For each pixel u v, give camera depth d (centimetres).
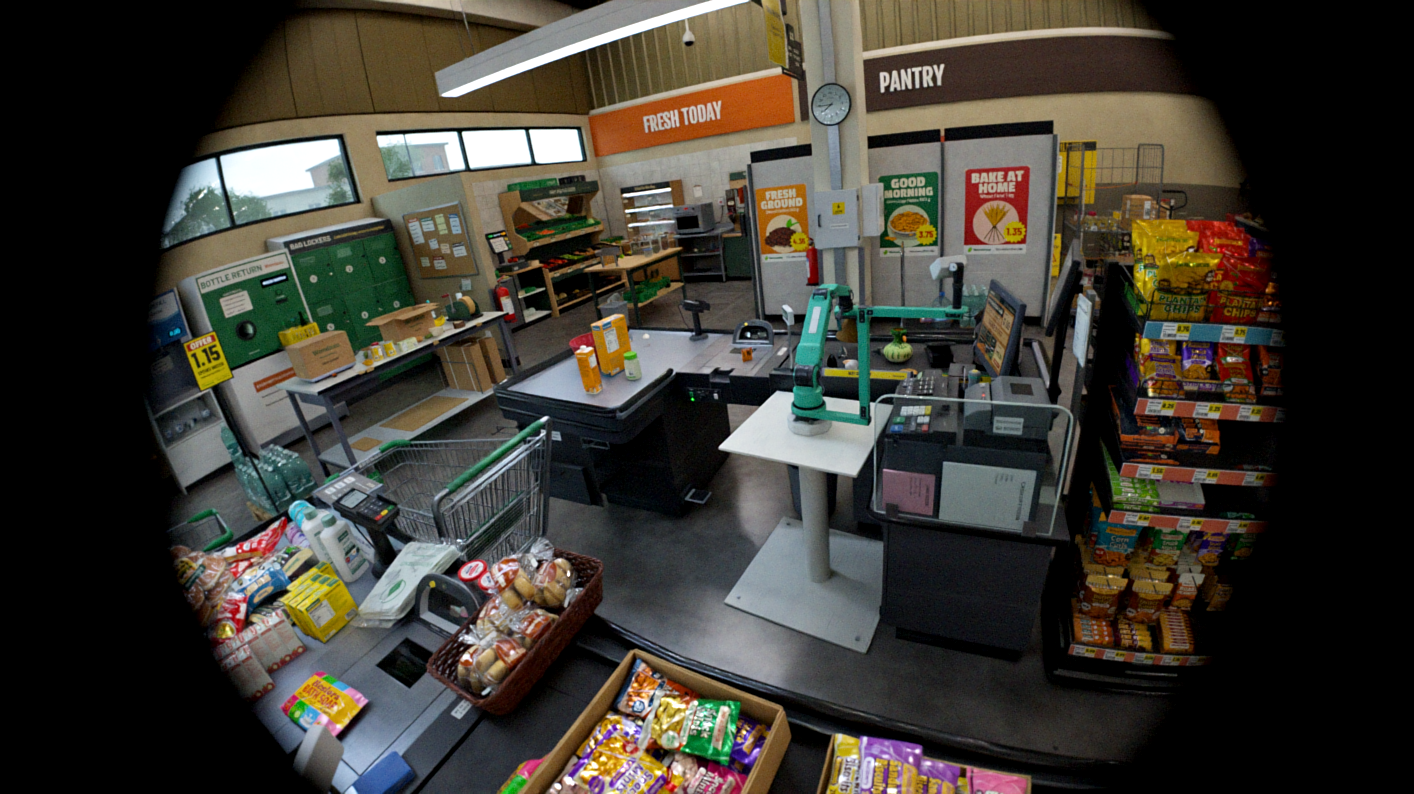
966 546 159.9
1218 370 114.9
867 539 244.5
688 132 848.3
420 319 407.4
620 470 281.1
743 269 853.3
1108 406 145.7
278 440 434.0
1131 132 585.3
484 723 90.5
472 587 117.6
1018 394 138.7
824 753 79.1
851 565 230.1
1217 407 108.3
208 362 257.5
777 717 75.1
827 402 214.9
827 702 85.6
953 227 481.4
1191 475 117.2
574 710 92.1
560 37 209.2
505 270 722.2
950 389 171.2
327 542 128.3
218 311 380.7
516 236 765.8
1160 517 124.7
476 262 534.5
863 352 169.1
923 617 179.2
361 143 553.2
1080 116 606.4
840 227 464.6
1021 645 165.7
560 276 794.2
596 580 107.8
